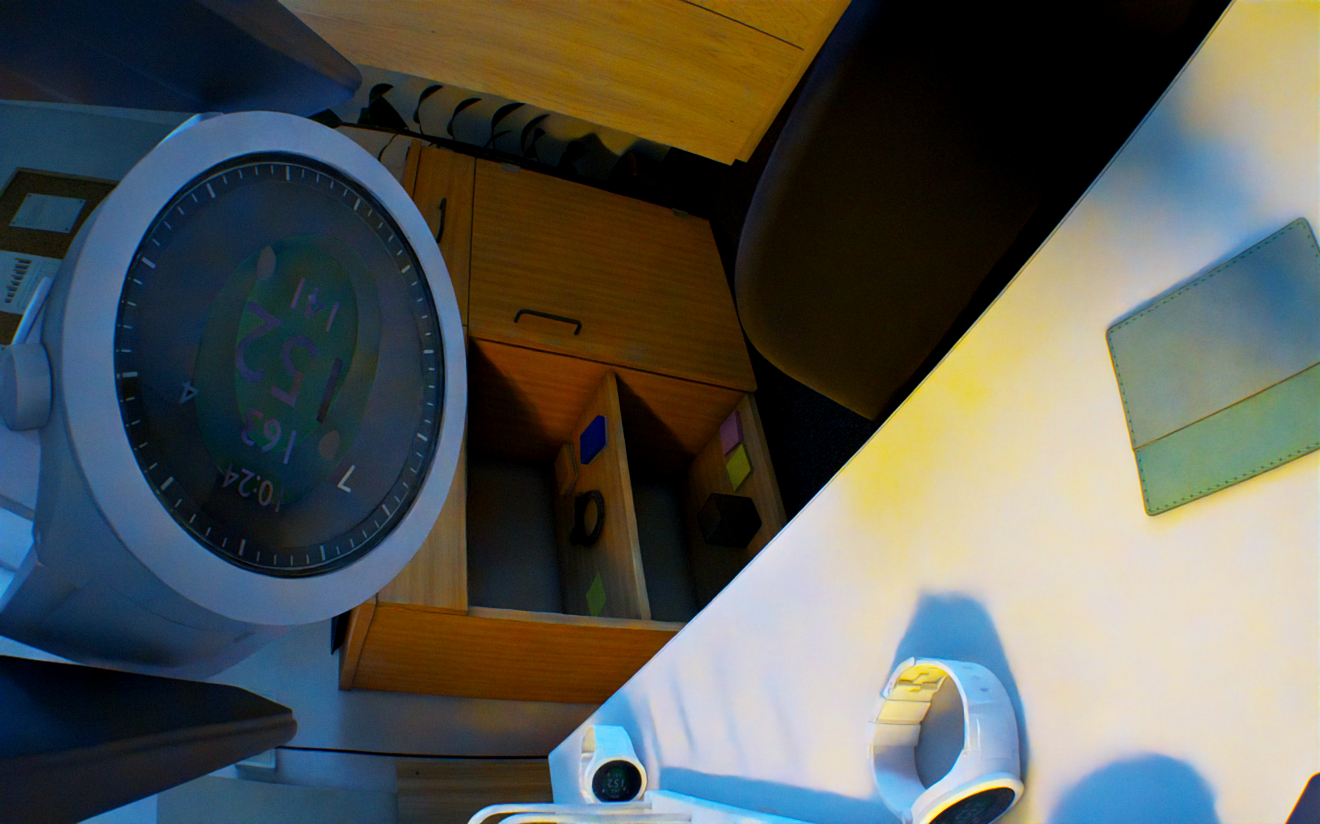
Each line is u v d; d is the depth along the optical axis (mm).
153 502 51
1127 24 284
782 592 456
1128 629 250
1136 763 231
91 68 63
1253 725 192
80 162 1803
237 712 64
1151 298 261
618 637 1322
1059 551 287
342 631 1274
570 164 2109
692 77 1868
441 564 1196
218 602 56
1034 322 317
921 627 350
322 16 1549
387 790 1306
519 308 1621
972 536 332
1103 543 268
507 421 1764
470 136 2369
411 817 1243
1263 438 209
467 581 1224
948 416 358
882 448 398
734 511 1666
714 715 497
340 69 72
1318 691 173
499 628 1232
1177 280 250
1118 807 232
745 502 1731
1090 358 287
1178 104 250
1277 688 187
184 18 57
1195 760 209
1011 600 305
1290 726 179
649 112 1936
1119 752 239
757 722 453
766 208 375
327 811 1202
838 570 413
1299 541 192
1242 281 220
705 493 1911
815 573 431
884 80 326
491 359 1599
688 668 538
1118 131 321
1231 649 208
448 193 1752
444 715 1454
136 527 50
